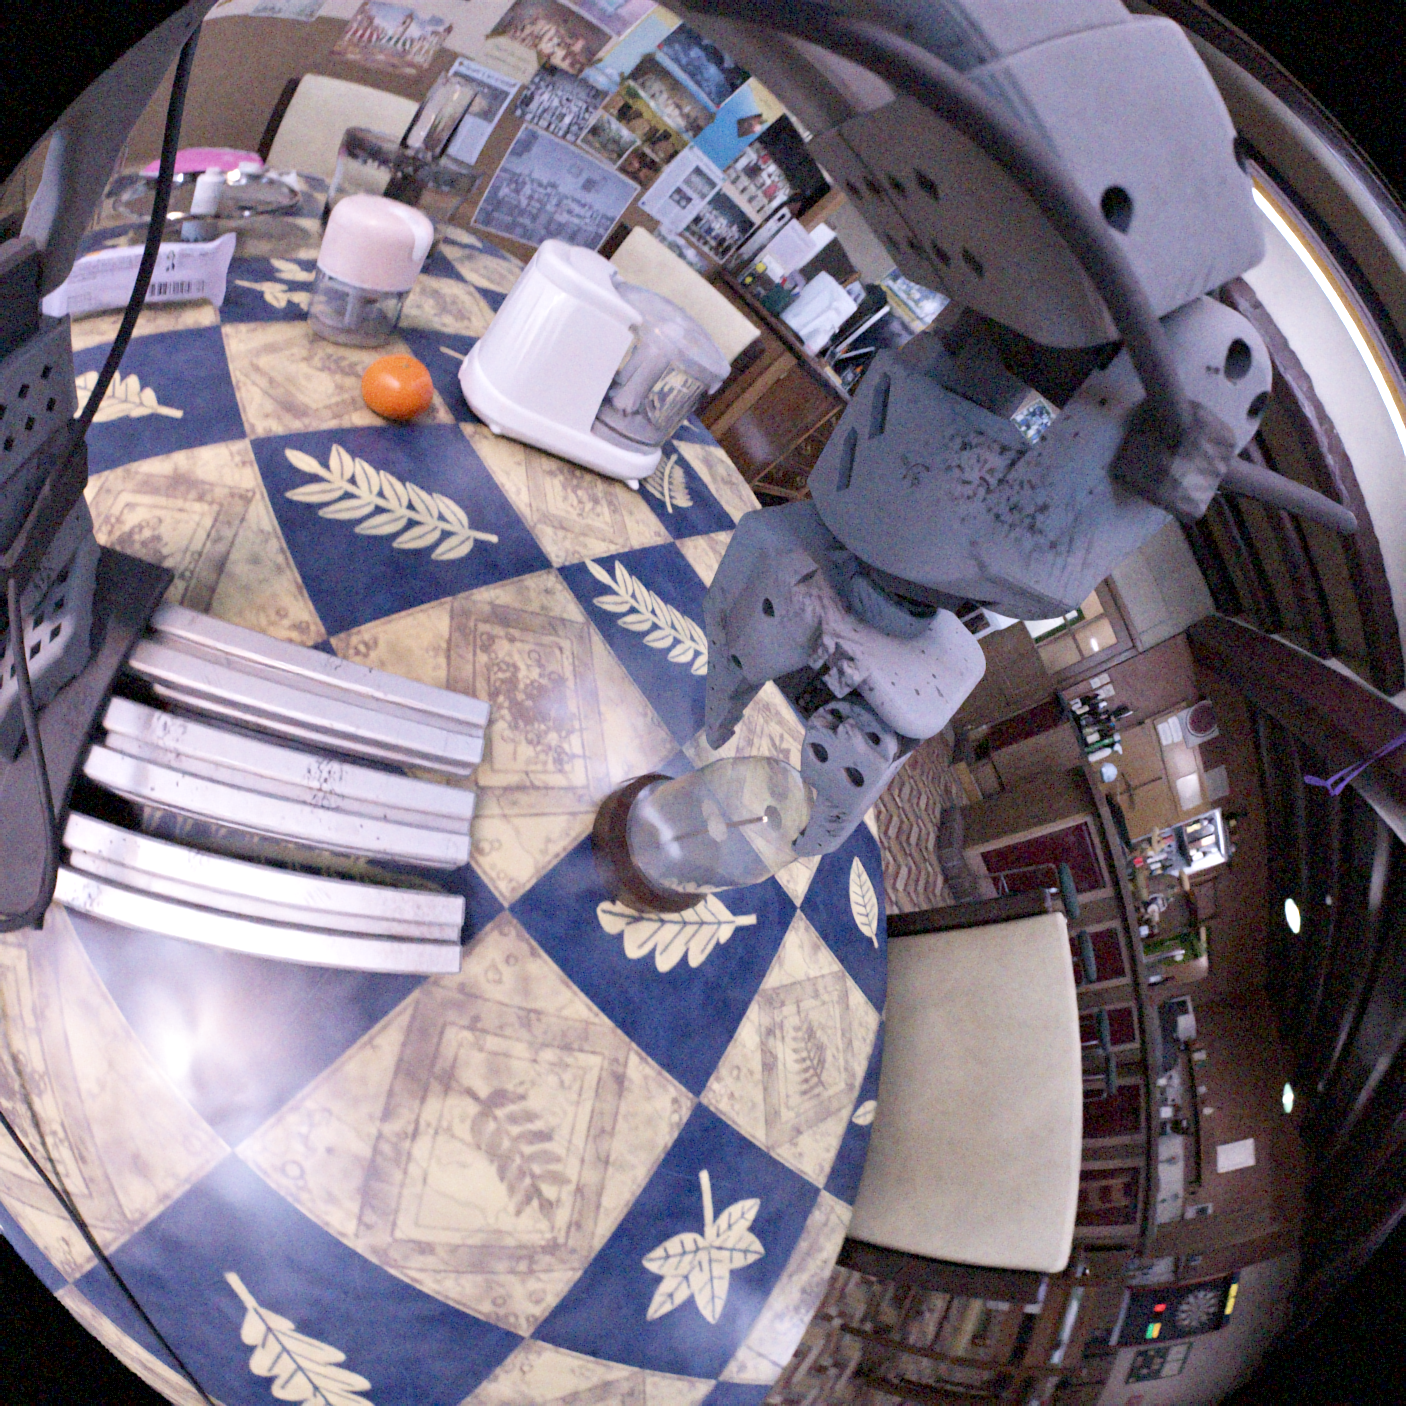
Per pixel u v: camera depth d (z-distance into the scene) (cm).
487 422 28.0
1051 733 291.0
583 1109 15.1
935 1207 17.5
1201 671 239.2
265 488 15.7
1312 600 99.9
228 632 11.1
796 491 253.7
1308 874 145.4
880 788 10.7
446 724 16.9
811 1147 21.2
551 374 26.1
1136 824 302.4
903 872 204.8
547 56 29.0
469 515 24.8
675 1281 11.9
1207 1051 222.1
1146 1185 104.9
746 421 142.7
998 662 356.0
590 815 22.6
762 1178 18.1
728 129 61.3
